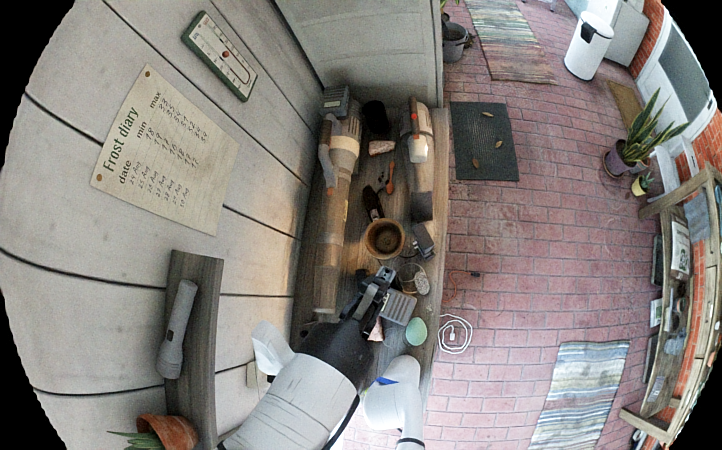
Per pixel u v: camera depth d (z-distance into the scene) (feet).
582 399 3.641
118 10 0.526
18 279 0.275
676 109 2.900
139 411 0.871
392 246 2.437
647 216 3.812
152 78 0.952
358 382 0.753
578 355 3.938
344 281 2.710
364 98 3.109
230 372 1.752
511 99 5.481
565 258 4.498
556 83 5.267
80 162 0.656
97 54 0.551
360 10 1.822
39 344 0.337
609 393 3.434
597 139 4.758
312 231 2.909
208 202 1.559
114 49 0.642
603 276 4.170
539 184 4.935
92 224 0.765
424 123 2.557
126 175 0.937
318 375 0.683
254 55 1.766
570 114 5.053
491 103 5.548
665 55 2.407
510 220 4.942
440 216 2.642
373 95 3.033
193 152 1.378
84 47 0.442
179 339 1.064
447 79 5.963
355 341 0.806
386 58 2.401
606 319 3.943
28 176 0.343
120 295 0.922
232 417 1.686
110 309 0.849
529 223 4.829
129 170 0.951
